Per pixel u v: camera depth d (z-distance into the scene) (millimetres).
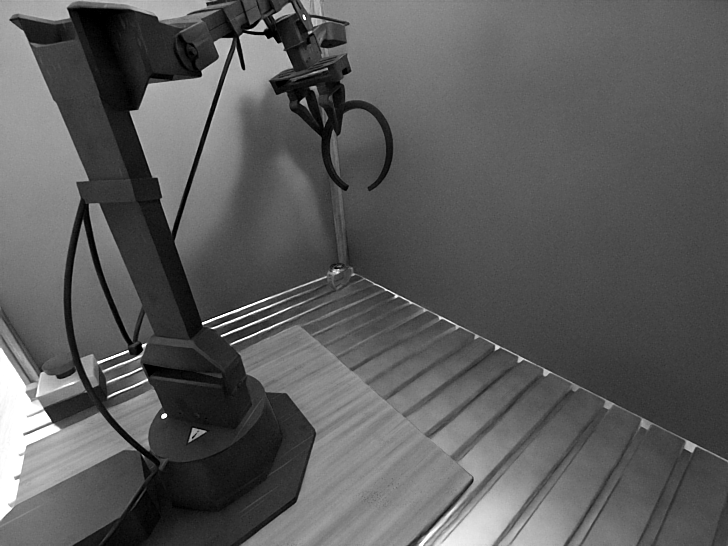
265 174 713
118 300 615
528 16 394
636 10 321
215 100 356
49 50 221
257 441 360
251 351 604
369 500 355
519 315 531
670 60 314
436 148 557
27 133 483
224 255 710
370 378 535
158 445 340
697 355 368
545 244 463
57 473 410
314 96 598
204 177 642
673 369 389
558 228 442
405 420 445
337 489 368
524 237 484
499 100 451
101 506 316
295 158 743
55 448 444
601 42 349
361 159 722
